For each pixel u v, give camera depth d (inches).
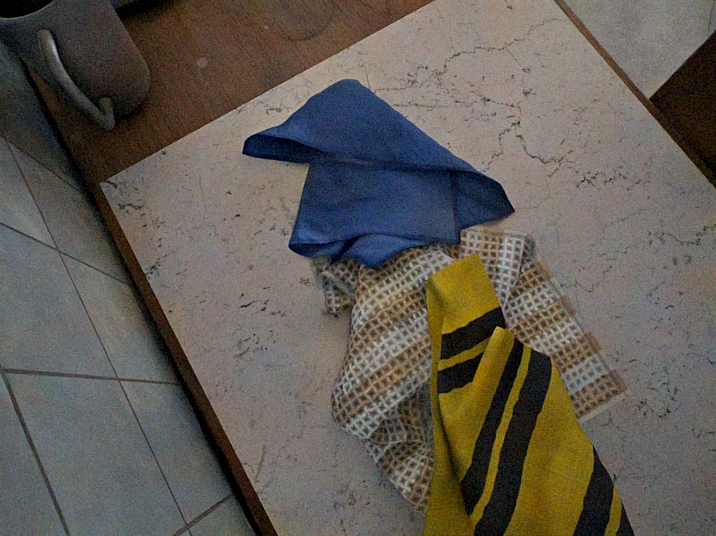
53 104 18.33
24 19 13.15
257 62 18.51
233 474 15.05
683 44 54.16
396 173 16.68
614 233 16.46
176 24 19.03
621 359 15.47
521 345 14.60
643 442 14.87
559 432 14.21
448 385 14.12
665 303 15.86
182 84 18.38
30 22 13.28
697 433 14.89
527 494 13.75
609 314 15.82
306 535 14.51
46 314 10.41
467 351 14.25
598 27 55.00
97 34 14.87
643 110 17.52
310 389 15.52
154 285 16.48
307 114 17.12
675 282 16.01
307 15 18.96
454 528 13.95
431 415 14.67
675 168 16.96
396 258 15.20
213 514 12.75
